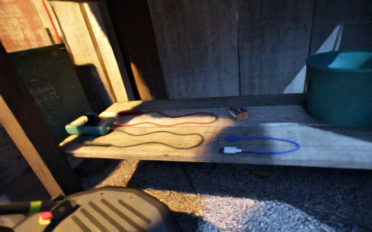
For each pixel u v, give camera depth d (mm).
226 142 500
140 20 799
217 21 734
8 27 962
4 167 595
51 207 442
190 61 831
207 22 743
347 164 387
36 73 696
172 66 861
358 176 730
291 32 695
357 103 439
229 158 448
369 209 613
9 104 447
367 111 444
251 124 561
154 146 533
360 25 641
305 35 690
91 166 959
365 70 397
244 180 795
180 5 737
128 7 785
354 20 638
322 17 654
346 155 397
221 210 688
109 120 656
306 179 753
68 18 867
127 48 871
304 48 710
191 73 856
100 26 773
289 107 619
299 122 532
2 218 806
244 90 838
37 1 862
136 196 489
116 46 839
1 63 434
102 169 998
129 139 588
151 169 944
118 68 848
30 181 675
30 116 490
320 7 643
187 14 746
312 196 684
